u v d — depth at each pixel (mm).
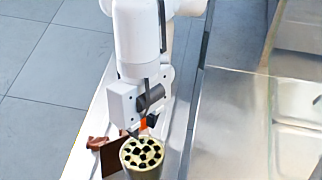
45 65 2395
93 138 986
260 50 1205
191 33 1326
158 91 742
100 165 898
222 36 1238
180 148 1010
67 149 2005
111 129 1035
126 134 877
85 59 2456
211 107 1036
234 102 1054
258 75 1131
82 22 2697
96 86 2310
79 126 2108
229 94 1072
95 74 2375
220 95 1067
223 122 1005
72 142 2036
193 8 958
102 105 1088
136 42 657
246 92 1082
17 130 2062
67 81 2320
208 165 916
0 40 2517
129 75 693
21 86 2268
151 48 673
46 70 2368
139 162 795
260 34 1258
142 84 706
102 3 719
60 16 2724
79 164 958
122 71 698
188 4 951
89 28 2660
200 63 1474
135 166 789
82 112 2173
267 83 1111
